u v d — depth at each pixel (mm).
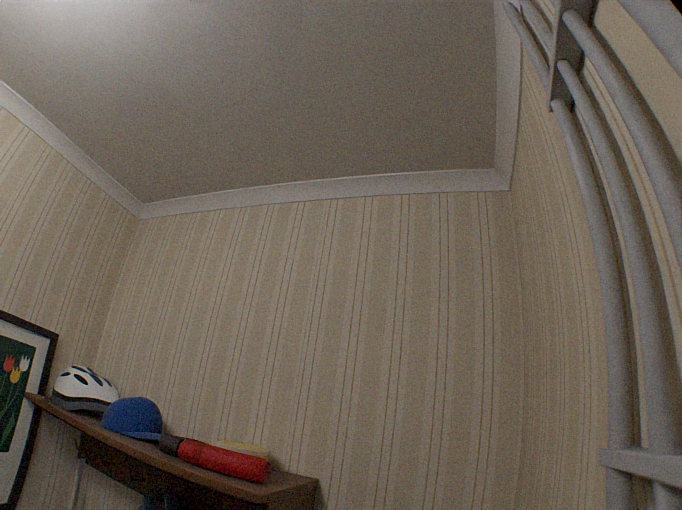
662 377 152
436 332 805
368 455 730
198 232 1181
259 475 572
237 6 549
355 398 796
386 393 780
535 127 542
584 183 283
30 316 855
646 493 174
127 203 1250
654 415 148
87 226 1084
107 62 660
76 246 1040
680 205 136
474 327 782
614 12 194
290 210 1093
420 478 676
